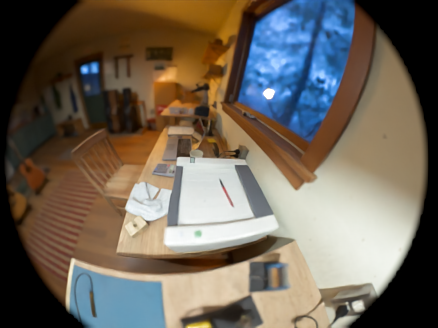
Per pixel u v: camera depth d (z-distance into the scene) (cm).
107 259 52.6
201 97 246.9
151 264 65.0
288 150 34.4
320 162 23.0
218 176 45.9
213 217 30.9
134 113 215.7
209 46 91.7
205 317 9.8
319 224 21.8
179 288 14.9
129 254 25.9
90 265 10.8
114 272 12.7
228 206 35.1
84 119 185.7
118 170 86.2
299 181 29.4
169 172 60.7
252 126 51.7
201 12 84.6
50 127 124.1
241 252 64.6
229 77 89.9
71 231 50.4
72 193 80.1
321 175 23.5
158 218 39.9
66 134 169.9
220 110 124.9
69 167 105.6
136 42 129.0
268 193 45.6
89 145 53.4
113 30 84.6
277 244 36.0
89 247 51.5
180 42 155.6
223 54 112.2
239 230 26.4
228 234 25.2
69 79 104.2
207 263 76.8
